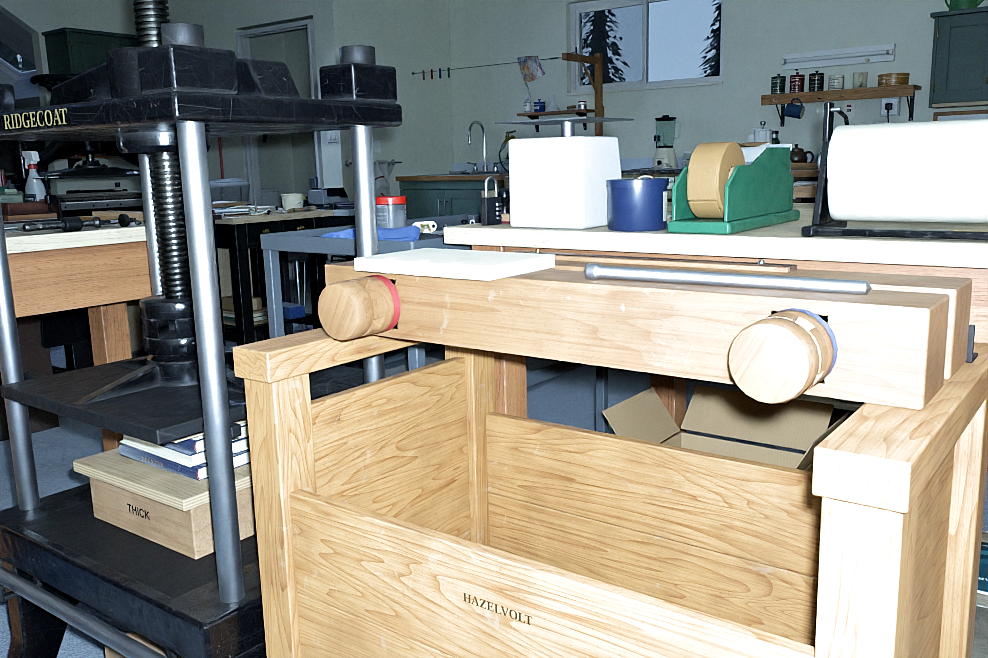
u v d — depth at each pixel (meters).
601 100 6.164
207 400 1.149
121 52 1.304
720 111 5.703
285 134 8.196
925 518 0.881
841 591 0.689
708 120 5.762
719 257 1.294
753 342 0.753
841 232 1.167
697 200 1.288
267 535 1.145
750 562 1.202
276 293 1.903
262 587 1.171
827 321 0.792
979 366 0.908
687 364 0.885
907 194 1.143
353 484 1.235
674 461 1.248
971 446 0.982
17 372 1.515
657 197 1.346
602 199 1.455
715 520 1.224
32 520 1.508
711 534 1.231
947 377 0.856
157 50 1.039
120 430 1.231
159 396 1.347
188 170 1.093
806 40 5.309
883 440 0.684
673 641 0.805
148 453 1.446
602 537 1.346
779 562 1.176
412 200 6.578
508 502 1.450
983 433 0.974
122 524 1.457
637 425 1.861
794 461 1.815
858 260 1.136
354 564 1.065
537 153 1.443
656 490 1.274
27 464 1.543
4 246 1.481
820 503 1.128
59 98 1.496
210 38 6.777
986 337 1.099
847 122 1.250
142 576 1.289
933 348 0.768
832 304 0.789
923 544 0.886
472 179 6.142
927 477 0.690
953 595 1.020
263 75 1.195
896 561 0.660
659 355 0.903
